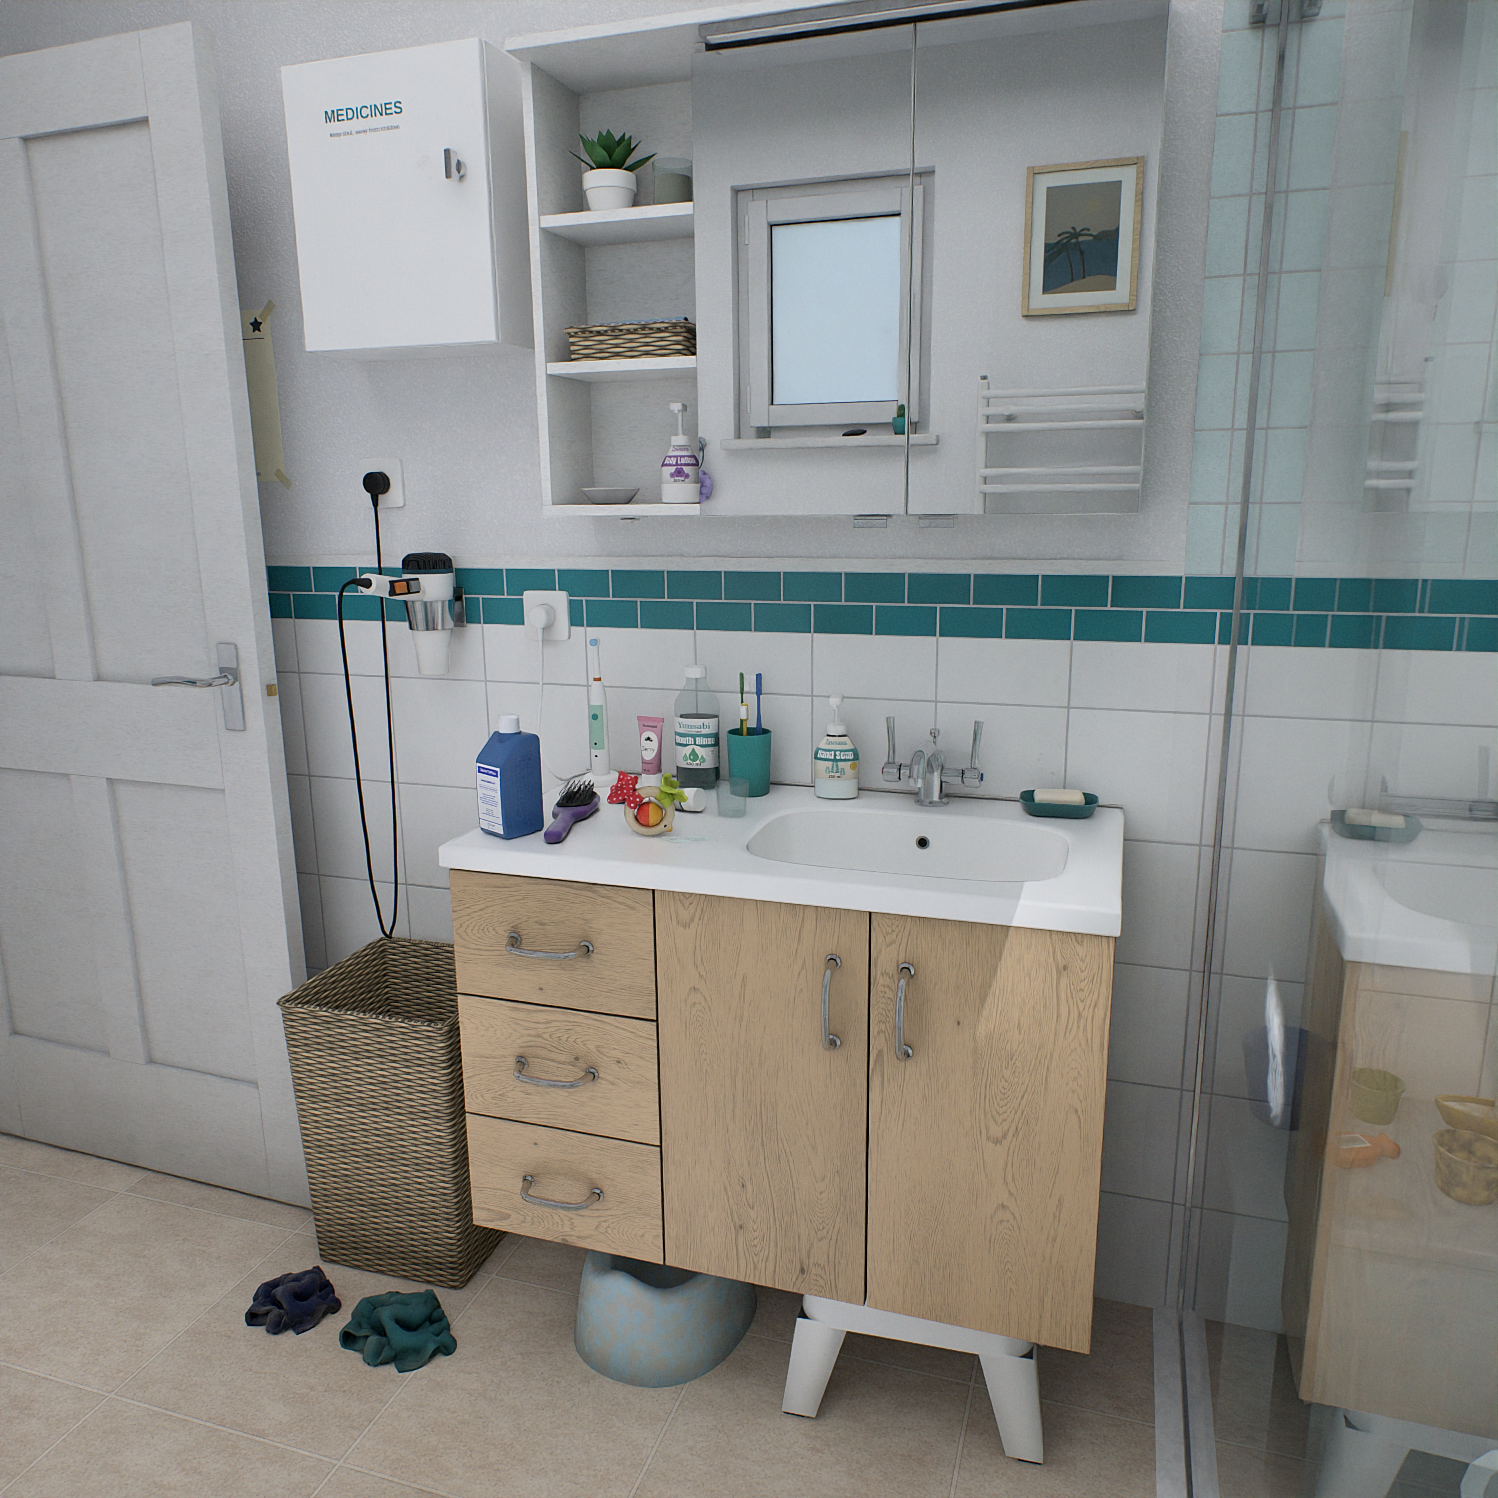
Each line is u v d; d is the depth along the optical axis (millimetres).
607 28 1541
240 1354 1812
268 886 2035
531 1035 1616
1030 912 1341
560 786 1898
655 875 1487
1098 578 1677
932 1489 1553
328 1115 1938
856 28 1526
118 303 1900
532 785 1620
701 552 1868
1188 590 1642
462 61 1668
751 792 1812
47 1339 1849
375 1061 1879
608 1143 1613
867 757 1844
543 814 1643
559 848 1565
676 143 1737
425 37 1832
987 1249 1463
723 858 1515
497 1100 1659
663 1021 1543
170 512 1954
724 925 1484
